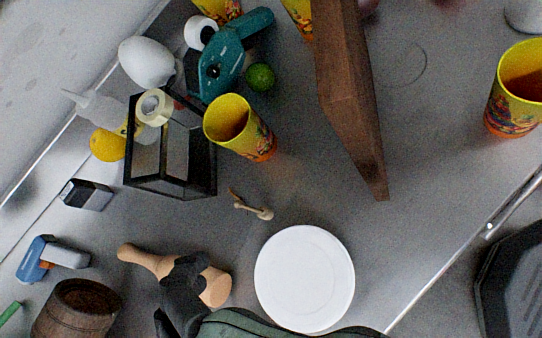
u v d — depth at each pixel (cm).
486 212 43.6
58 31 58.8
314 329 42.6
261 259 47.9
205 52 53.9
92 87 67.5
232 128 56.1
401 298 44.6
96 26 62.5
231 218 57.6
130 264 63.2
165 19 67.8
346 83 18.6
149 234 63.4
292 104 59.2
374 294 46.0
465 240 43.6
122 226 66.4
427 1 54.7
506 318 90.5
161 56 58.3
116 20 64.2
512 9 47.9
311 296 44.0
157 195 65.2
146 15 67.5
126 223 66.3
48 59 60.4
